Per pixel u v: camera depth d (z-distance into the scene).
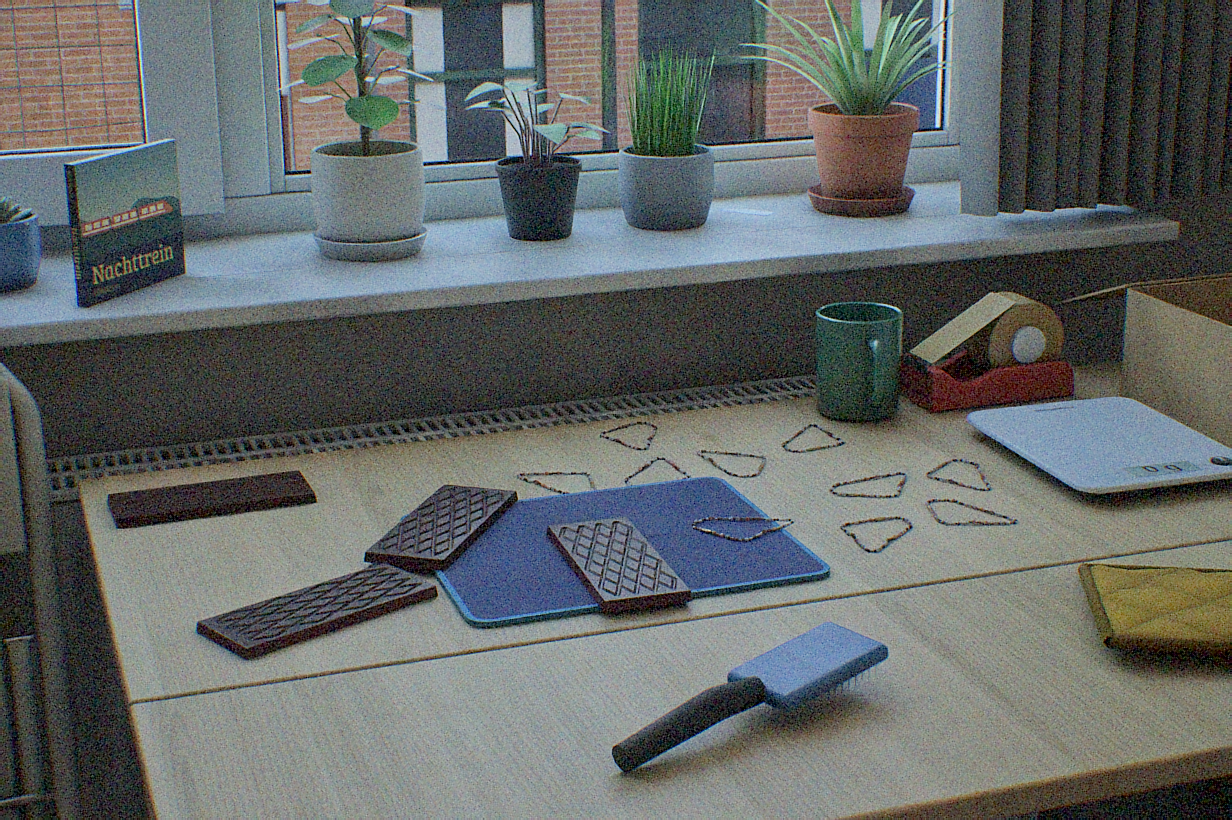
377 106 1.807
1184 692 1.218
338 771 1.128
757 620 1.332
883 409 1.761
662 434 1.736
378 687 1.236
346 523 1.525
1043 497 1.565
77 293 1.673
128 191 1.707
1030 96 1.927
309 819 1.075
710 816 1.074
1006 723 1.179
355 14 1.790
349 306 1.710
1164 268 2.132
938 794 1.095
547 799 1.094
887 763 1.131
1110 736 1.161
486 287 1.747
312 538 1.494
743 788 1.104
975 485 1.595
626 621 1.333
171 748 1.158
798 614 1.341
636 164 1.943
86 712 1.730
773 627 1.321
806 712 1.196
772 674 1.192
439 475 1.634
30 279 1.747
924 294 2.042
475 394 1.906
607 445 1.707
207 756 1.148
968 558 1.439
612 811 1.080
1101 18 1.911
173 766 1.136
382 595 1.364
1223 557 1.435
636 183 1.948
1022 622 1.325
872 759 1.136
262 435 1.812
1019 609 1.346
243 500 1.558
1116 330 2.134
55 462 1.749
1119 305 2.126
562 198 1.906
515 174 1.890
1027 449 1.627
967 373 1.860
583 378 1.939
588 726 1.181
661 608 1.354
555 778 1.118
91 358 1.772
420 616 1.345
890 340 1.744
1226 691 1.218
